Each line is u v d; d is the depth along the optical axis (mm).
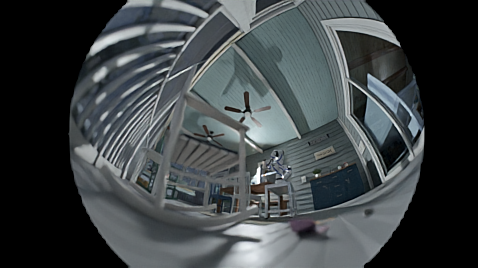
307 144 3311
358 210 239
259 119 3291
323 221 351
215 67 2145
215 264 70
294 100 2671
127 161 727
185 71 1140
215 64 2088
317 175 2241
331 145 2649
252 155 4846
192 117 3379
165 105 1451
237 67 2144
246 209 456
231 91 2630
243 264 81
